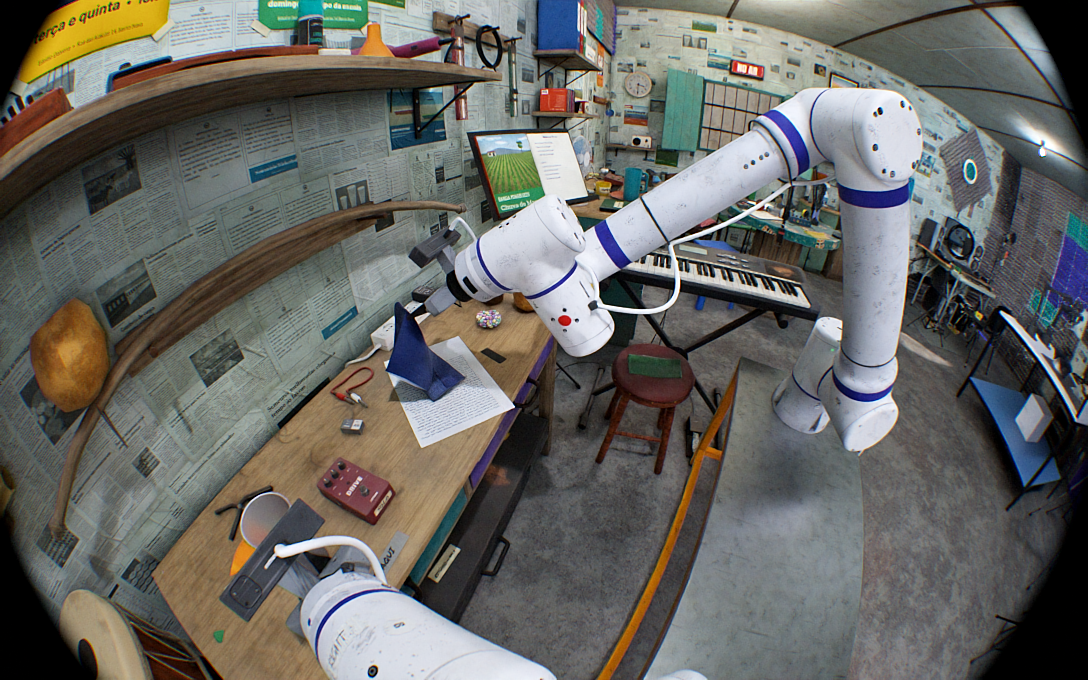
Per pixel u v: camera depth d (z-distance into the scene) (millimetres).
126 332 279
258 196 491
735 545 531
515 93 1214
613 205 1776
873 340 435
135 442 286
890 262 354
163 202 311
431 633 134
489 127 1226
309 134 554
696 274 1131
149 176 272
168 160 297
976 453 918
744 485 649
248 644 229
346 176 686
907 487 985
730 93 4826
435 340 894
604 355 2010
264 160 478
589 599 903
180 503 360
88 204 175
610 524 1148
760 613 397
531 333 928
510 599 905
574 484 1304
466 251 530
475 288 530
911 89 1704
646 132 3336
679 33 2622
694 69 2783
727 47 2517
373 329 895
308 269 650
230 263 409
